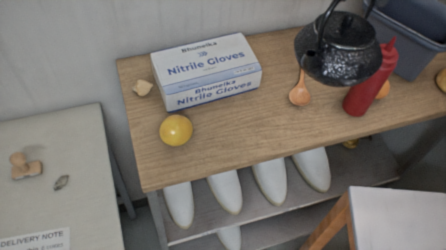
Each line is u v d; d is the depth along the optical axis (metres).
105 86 0.944
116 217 0.818
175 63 0.789
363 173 1.208
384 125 0.815
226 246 1.405
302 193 1.157
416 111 0.841
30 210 0.815
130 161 1.275
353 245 0.782
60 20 0.752
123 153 1.221
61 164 0.878
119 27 0.809
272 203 1.124
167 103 0.767
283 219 1.505
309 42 0.477
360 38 0.462
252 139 0.776
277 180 1.105
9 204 0.819
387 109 0.839
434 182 1.165
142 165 0.729
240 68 0.792
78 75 0.886
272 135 0.784
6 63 0.797
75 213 0.817
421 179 1.218
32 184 0.847
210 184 1.130
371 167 1.221
